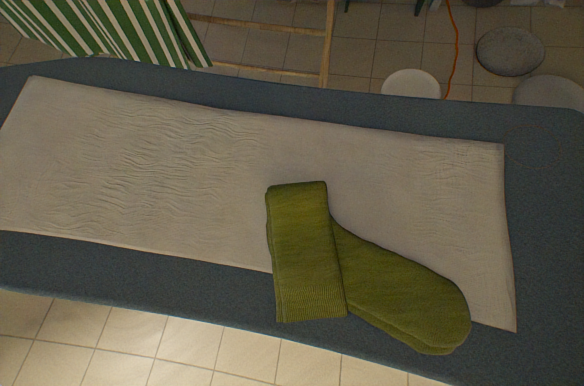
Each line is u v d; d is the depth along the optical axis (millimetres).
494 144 444
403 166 441
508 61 1505
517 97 1439
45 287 418
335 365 1139
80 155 476
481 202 418
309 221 386
